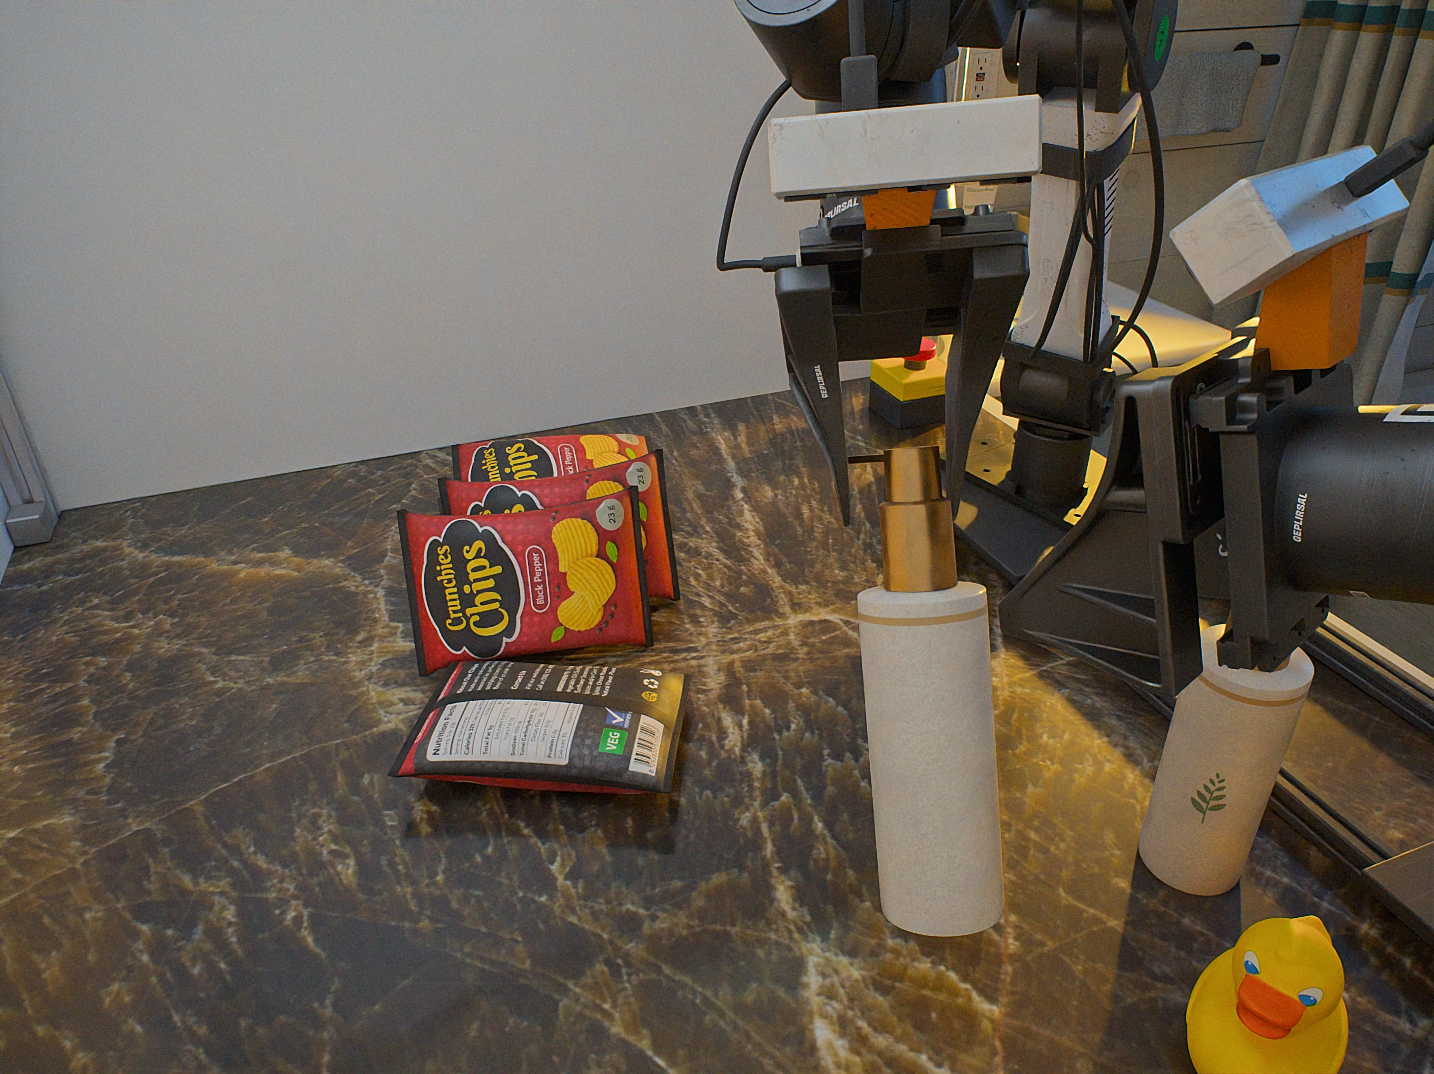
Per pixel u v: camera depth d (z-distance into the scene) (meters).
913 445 1.059
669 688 0.687
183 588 0.845
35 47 0.791
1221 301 0.279
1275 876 0.582
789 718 0.701
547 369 1.067
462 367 1.033
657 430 1.096
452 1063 0.492
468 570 0.721
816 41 0.381
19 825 0.625
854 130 0.346
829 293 0.390
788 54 0.392
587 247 1.021
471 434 1.071
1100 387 0.803
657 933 0.554
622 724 0.638
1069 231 0.721
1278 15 1.842
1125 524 0.336
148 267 0.890
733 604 0.818
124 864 0.598
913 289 0.415
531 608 0.730
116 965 0.540
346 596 0.833
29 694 0.731
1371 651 0.724
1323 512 0.294
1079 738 0.681
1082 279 0.742
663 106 0.983
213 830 0.620
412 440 1.050
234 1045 0.501
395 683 0.737
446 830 0.618
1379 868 0.553
